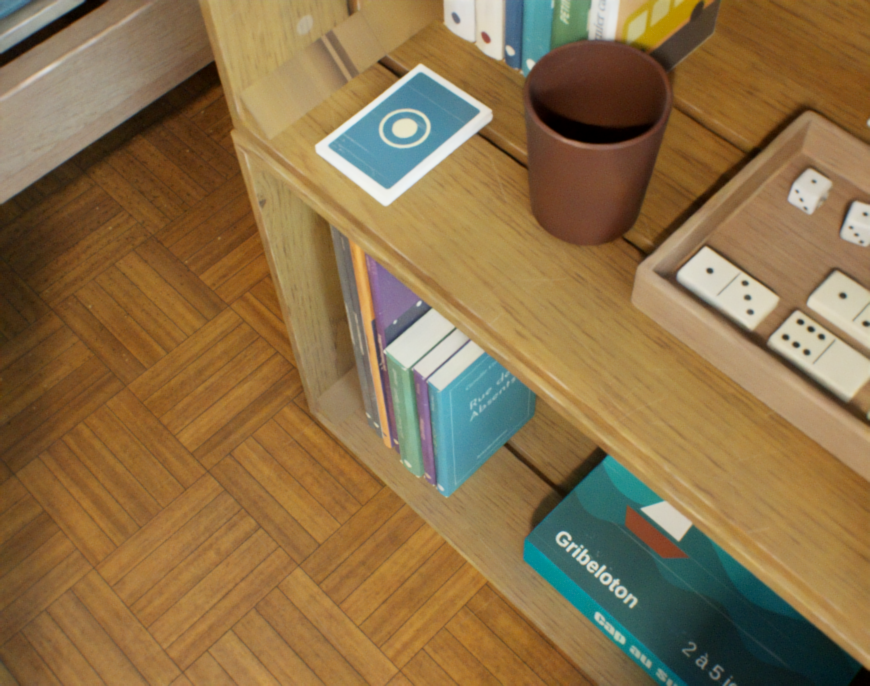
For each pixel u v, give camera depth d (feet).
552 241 1.964
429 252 1.961
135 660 2.815
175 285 3.443
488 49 2.208
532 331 1.863
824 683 2.514
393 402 2.758
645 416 1.769
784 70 2.167
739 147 2.100
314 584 2.905
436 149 2.062
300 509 3.021
